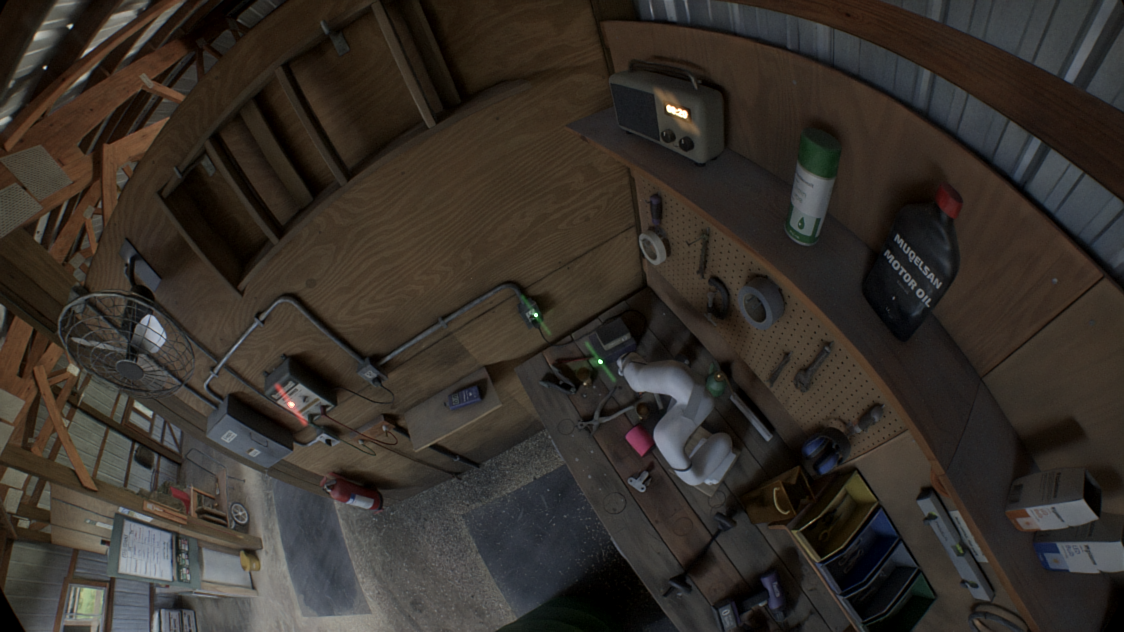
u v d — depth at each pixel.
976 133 0.138
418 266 0.971
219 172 0.432
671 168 0.605
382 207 0.794
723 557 0.787
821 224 0.393
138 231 0.286
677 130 0.556
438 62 0.586
